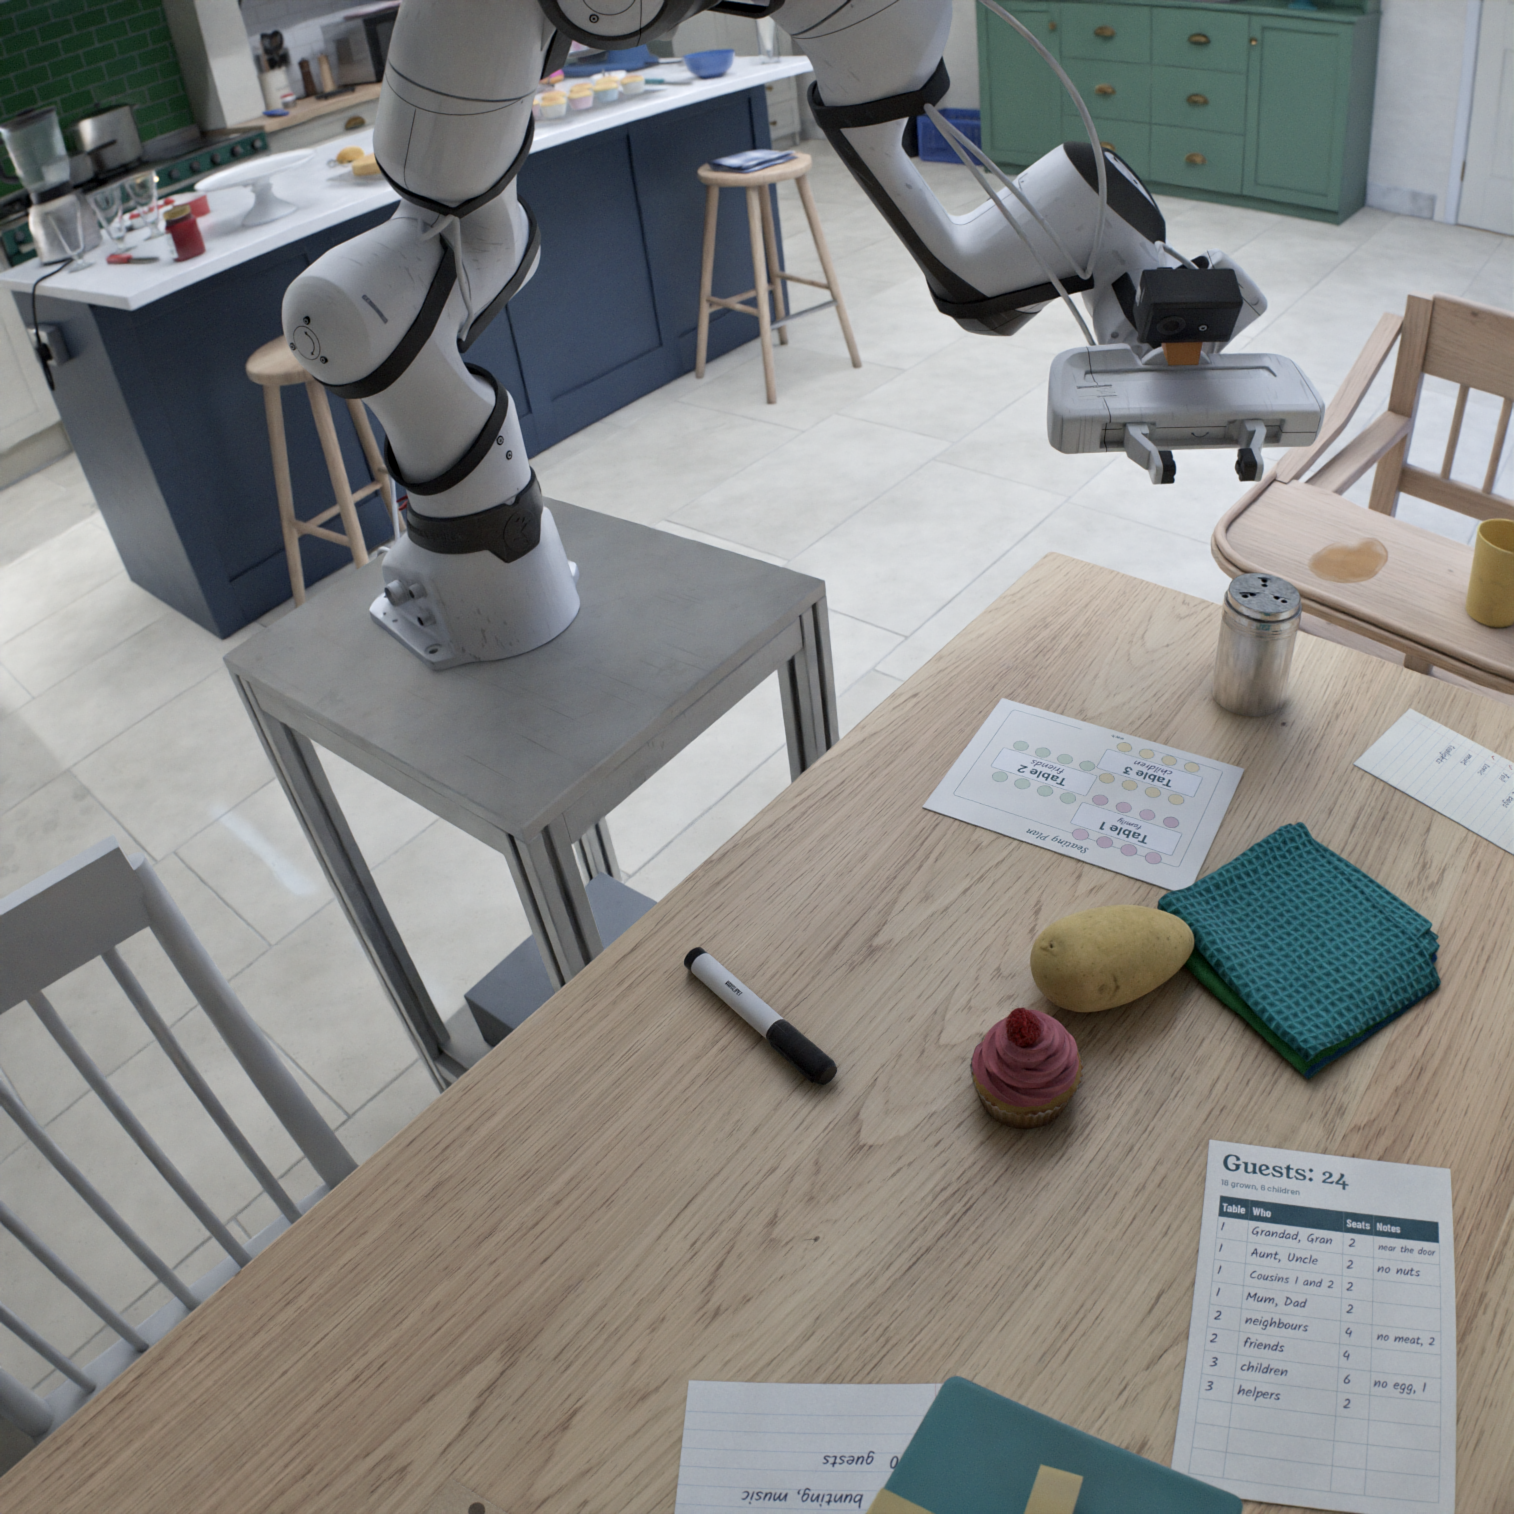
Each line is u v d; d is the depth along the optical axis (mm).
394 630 1091
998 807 877
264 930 1926
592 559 1166
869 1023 741
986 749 929
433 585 1005
